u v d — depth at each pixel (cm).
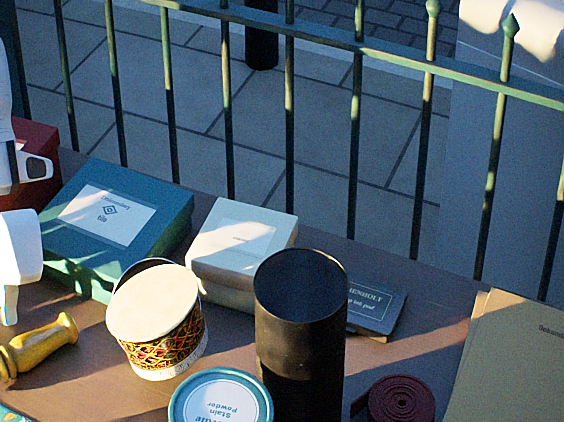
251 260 119.7
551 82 165.6
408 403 108.5
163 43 140.8
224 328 120.4
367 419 109.4
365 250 130.7
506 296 118.6
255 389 96.3
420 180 133.6
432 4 117.7
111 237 124.4
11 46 159.5
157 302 108.3
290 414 100.5
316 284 102.7
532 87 118.4
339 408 104.1
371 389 109.8
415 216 137.3
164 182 132.7
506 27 114.6
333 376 99.2
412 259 141.8
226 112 142.6
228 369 98.1
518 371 109.6
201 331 109.5
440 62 122.4
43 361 116.2
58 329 115.6
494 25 168.3
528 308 117.0
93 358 116.7
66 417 109.9
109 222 126.6
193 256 120.3
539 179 177.4
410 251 141.2
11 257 104.1
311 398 99.1
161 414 110.4
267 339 96.1
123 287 112.3
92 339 119.0
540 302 122.9
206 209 137.2
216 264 119.2
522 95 118.1
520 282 192.3
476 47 173.2
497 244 191.7
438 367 115.3
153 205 129.1
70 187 132.2
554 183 175.5
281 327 93.7
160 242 125.1
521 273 191.0
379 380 111.0
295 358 95.5
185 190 131.4
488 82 119.4
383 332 117.3
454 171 190.2
